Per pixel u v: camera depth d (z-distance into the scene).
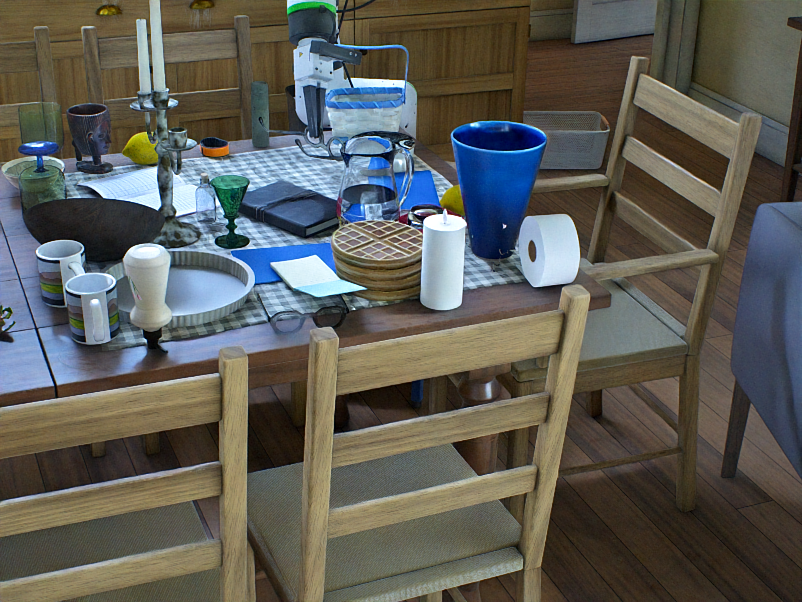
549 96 6.103
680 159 5.338
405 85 3.036
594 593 2.792
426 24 4.690
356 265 2.317
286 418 3.419
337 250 2.340
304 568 1.961
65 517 1.735
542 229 2.331
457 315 2.278
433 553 2.152
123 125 4.419
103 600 2.025
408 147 2.910
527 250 2.401
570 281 2.378
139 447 3.277
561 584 2.817
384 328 2.227
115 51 3.250
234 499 1.812
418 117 4.842
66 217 2.272
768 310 2.812
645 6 7.100
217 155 2.980
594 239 3.234
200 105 3.370
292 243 2.548
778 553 2.934
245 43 3.358
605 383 2.827
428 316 2.272
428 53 4.749
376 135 2.963
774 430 2.803
